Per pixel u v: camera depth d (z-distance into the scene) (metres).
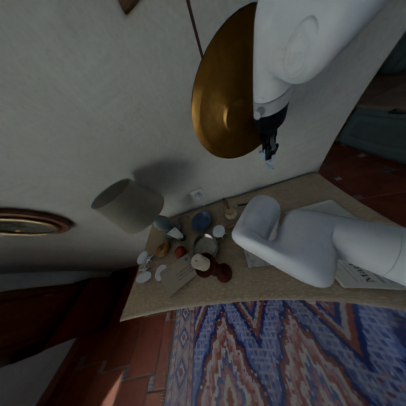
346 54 0.382
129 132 0.455
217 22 0.313
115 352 1.423
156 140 0.481
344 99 0.453
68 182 0.610
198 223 0.753
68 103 0.400
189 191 0.722
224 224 0.683
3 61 0.359
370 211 0.490
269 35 0.190
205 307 1.286
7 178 0.586
